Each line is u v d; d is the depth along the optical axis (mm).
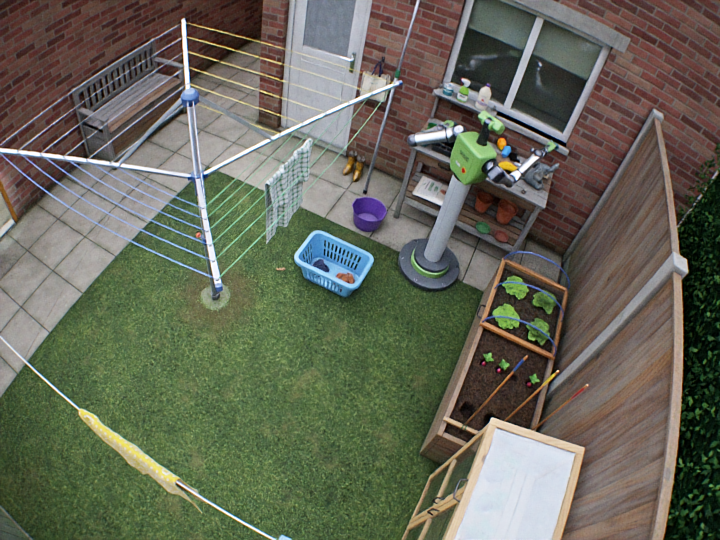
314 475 2912
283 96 4701
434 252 3874
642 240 2564
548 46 3296
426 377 3477
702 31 2385
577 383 2691
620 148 3425
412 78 3883
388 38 3689
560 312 3444
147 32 4259
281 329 3533
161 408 2991
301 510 2753
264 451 2954
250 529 2618
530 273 3621
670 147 3168
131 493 2587
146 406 2976
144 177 4270
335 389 3312
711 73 2559
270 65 4387
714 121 2796
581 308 3305
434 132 3308
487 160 3042
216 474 2797
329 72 4280
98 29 3586
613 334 2416
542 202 3593
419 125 4206
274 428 3064
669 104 2934
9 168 3346
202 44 5271
